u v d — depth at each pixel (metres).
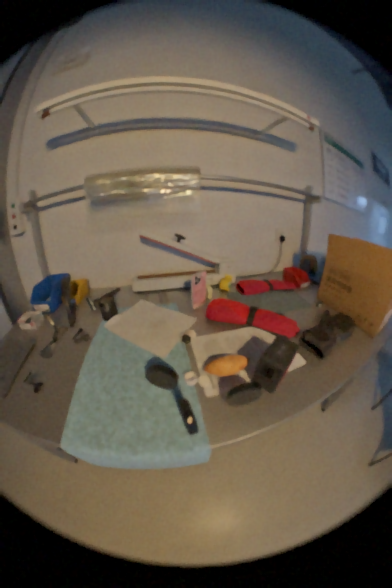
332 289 0.577
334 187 0.903
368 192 0.988
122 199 0.738
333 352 0.365
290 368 0.352
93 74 0.348
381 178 0.941
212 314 0.556
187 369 0.380
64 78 0.287
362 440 0.328
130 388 0.319
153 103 0.548
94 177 0.526
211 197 0.819
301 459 0.439
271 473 0.419
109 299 0.569
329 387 0.265
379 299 0.343
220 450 0.620
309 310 0.593
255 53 0.373
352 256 0.457
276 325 0.487
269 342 0.455
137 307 0.659
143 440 0.207
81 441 0.173
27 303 0.788
